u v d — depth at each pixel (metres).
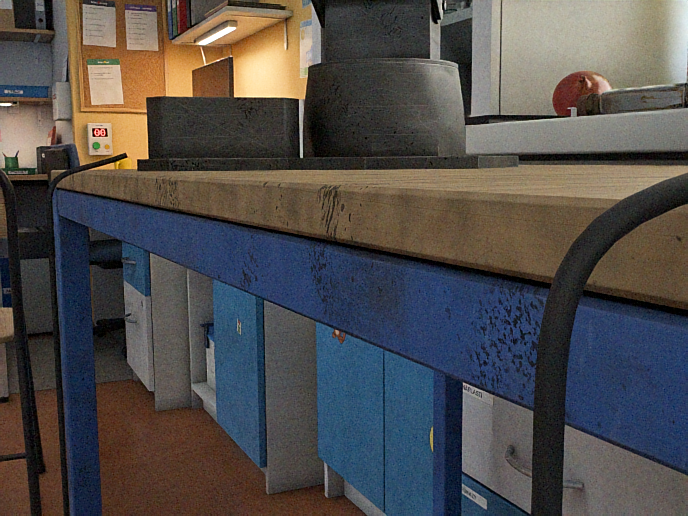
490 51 1.181
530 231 0.146
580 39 1.245
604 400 0.134
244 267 0.290
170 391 2.621
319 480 2.005
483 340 0.163
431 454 1.416
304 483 1.988
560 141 0.826
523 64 1.205
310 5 2.915
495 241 0.155
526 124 0.875
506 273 0.155
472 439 1.054
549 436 0.103
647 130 0.718
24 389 1.674
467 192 0.164
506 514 0.994
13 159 4.400
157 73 3.830
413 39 0.618
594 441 0.840
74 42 3.667
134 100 3.799
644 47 1.302
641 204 0.104
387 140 0.590
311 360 1.957
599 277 0.131
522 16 1.194
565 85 1.069
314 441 1.987
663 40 1.318
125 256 2.854
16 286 1.643
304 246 0.241
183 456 2.209
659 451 0.124
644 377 0.126
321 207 0.225
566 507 0.888
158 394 2.605
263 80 3.436
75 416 0.767
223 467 2.127
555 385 0.102
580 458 0.861
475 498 1.056
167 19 3.832
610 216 0.103
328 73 0.603
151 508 1.879
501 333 0.158
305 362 1.951
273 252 0.264
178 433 2.396
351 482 1.745
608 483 0.824
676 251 0.117
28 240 3.695
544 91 1.227
